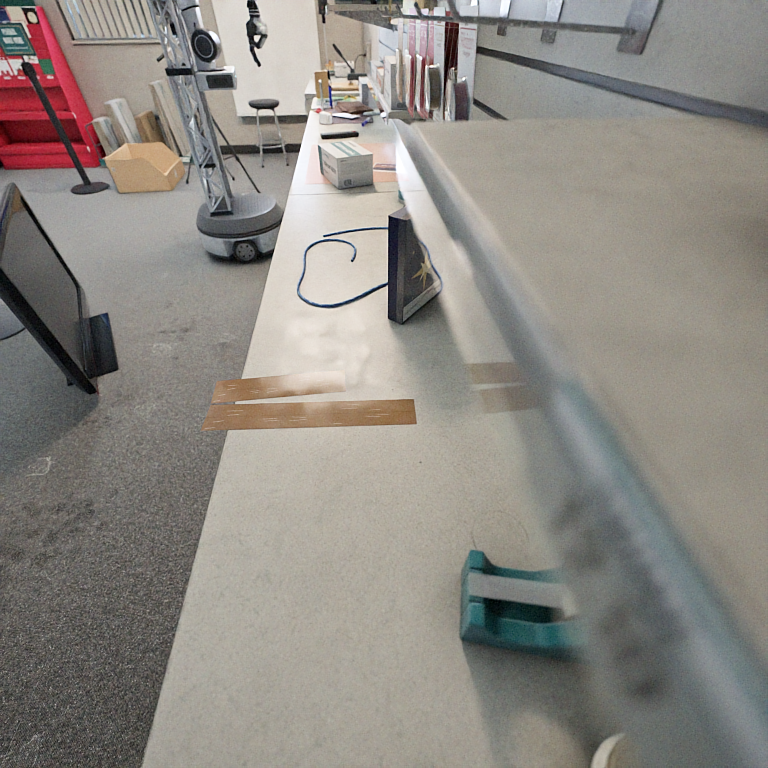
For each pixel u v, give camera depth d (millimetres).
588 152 187
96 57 3973
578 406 67
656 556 51
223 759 287
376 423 522
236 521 422
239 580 378
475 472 467
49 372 1856
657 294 93
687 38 280
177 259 2704
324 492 448
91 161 4310
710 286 95
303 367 605
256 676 323
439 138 208
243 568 386
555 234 118
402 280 625
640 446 61
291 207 1101
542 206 135
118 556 1227
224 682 321
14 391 1763
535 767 284
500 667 328
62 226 3127
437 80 610
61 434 1582
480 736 296
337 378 586
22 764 886
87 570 1196
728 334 81
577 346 78
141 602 1131
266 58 4047
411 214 568
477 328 129
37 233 1854
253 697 313
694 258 106
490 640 323
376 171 1346
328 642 341
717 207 134
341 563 390
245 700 312
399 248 590
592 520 65
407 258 601
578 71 427
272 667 328
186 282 2473
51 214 3315
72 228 3097
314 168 1373
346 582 377
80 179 4012
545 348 83
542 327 87
